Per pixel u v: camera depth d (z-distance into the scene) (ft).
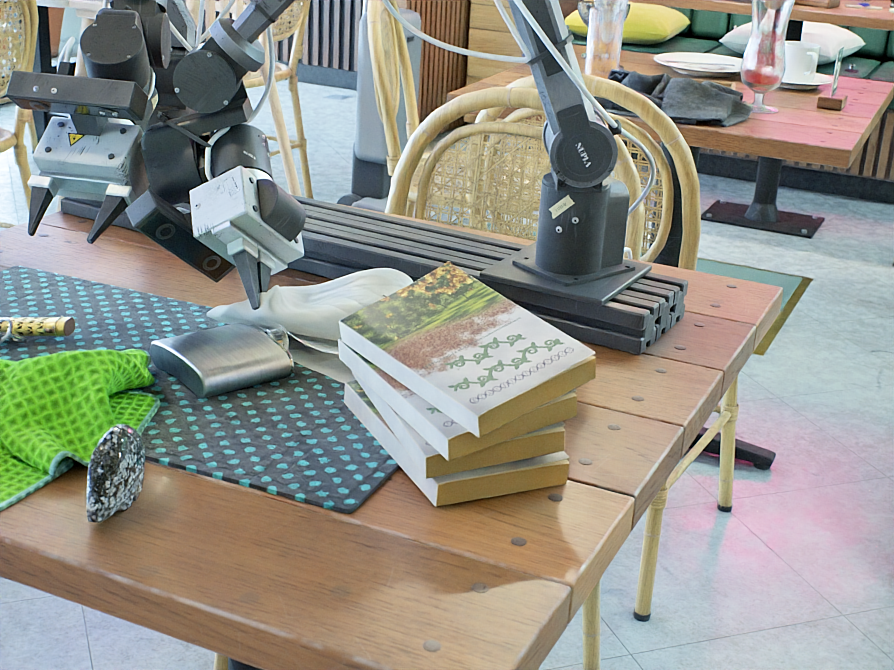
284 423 3.238
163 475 2.977
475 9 17.123
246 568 2.629
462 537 2.790
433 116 5.775
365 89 12.744
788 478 8.480
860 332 11.117
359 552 2.710
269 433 3.181
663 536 7.688
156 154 3.841
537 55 3.720
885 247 13.541
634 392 3.566
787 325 11.181
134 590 2.563
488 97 5.644
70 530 2.729
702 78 8.332
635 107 5.899
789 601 7.101
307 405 3.344
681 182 5.982
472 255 4.202
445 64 16.945
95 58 3.822
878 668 6.564
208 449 3.084
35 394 3.043
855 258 13.119
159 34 4.128
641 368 3.729
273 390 3.419
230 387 3.359
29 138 15.165
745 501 8.152
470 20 17.204
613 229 4.020
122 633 6.494
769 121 7.155
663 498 6.670
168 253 4.464
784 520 7.950
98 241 4.546
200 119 3.809
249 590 2.555
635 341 3.807
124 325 3.791
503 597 2.581
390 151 8.961
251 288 3.635
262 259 3.717
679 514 7.949
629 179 5.414
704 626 6.831
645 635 6.724
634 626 6.796
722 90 7.393
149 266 4.327
